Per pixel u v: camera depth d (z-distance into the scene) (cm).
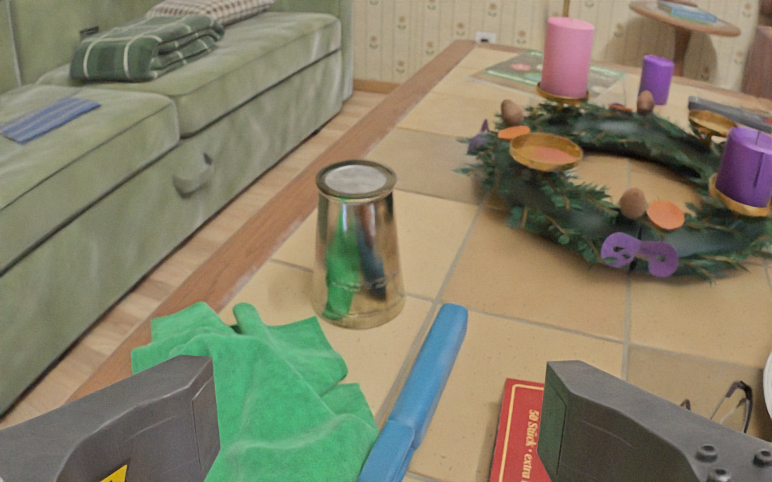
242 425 32.4
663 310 44.4
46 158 100.5
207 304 43.9
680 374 38.2
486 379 38.2
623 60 218.5
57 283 105.9
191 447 11.4
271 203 57.4
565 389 12.0
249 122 168.0
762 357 39.1
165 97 131.2
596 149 70.5
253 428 31.7
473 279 47.7
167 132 131.2
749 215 47.6
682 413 10.2
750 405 31.5
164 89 136.3
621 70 105.9
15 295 94.5
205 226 163.5
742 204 43.5
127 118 119.0
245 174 172.2
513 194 54.1
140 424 10.2
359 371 38.6
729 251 45.7
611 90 93.8
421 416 32.0
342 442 30.1
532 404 33.4
